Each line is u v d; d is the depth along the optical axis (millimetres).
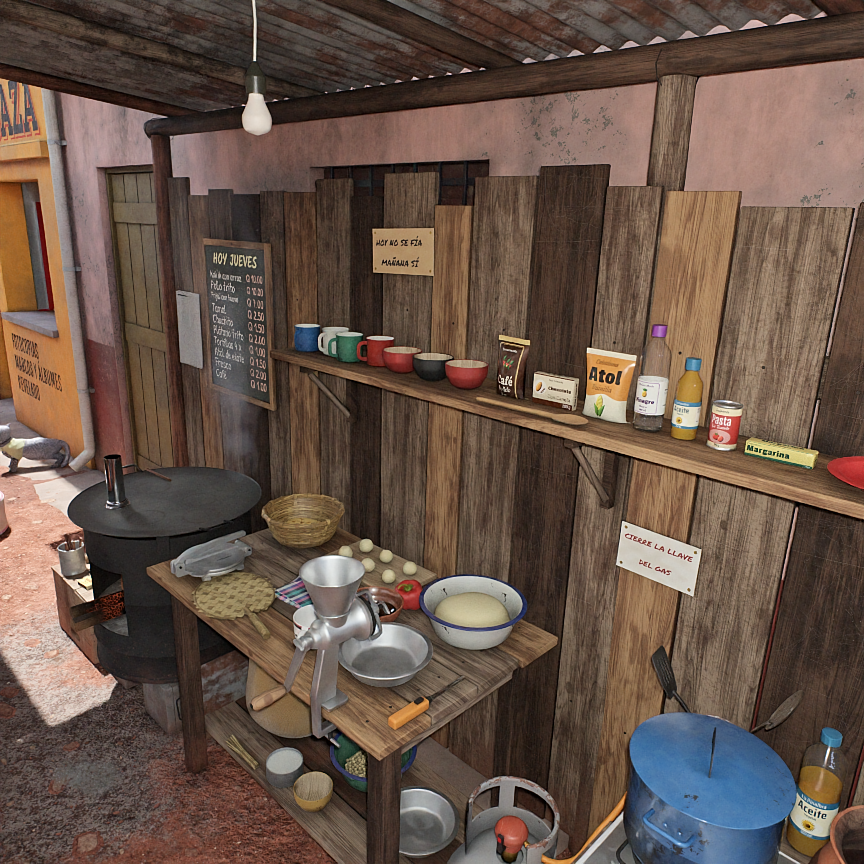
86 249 4391
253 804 2218
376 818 1575
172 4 1762
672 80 1450
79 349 4639
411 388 1811
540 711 2051
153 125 2967
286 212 2452
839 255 1295
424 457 2194
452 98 1857
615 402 1525
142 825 2131
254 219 2594
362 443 2398
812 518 1415
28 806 2187
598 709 1887
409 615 1922
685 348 1534
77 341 4620
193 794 2248
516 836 1489
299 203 2391
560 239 1703
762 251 1387
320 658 1523
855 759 1446
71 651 2952
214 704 2526
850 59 1433
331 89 2488
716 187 1665
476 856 1542
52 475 4869
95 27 1885
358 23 1738
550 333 1775
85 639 2895
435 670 1691
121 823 2136
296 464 2714
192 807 2199
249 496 2622
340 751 2155
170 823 2140
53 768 2335
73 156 4255
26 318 5412
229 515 2453
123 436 4551
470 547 2124
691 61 1410
